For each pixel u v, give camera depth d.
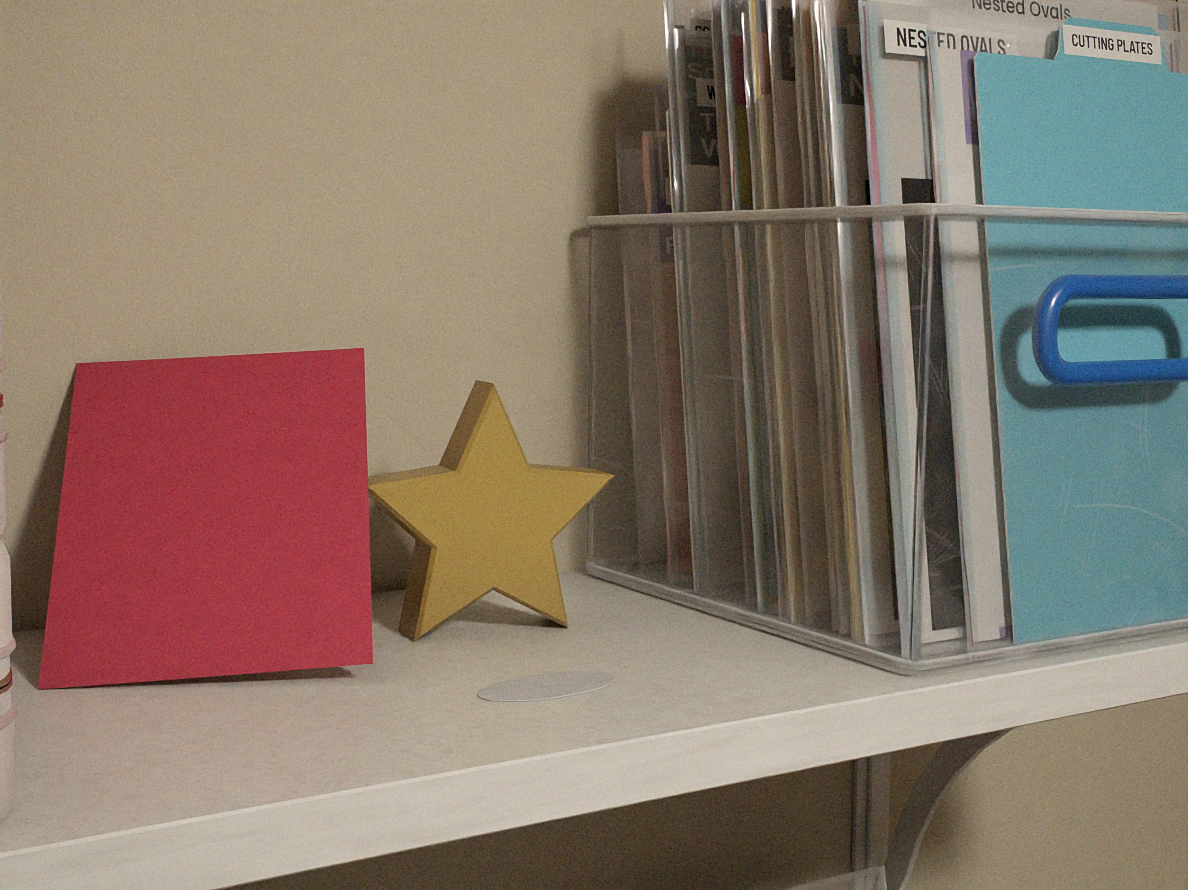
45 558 0.576
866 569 0.545
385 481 0.553
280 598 0.517
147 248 0.584
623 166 0.677
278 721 0.462
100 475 0.544
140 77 0.577
